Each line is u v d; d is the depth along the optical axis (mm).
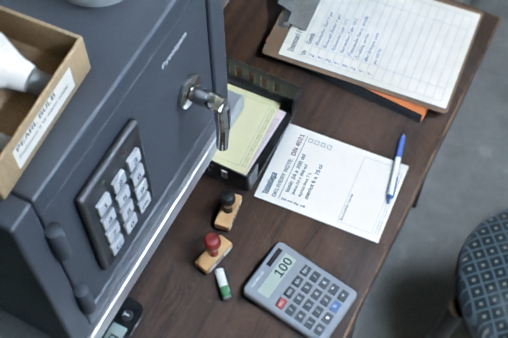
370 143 1527
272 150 1509
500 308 1674
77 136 780
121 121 854
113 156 847
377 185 1489
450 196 2320
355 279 1412
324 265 1424
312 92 1577
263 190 1487
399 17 1618
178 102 969
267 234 1450
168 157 1018
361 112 1557
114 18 840
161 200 1055
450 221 2287
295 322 1364
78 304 945
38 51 819
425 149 1521
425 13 1621
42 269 823
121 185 881
